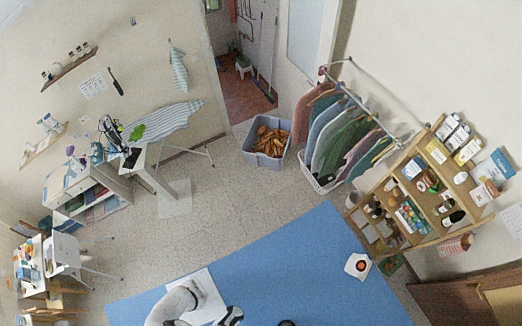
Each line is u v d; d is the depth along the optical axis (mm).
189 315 947
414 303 1544
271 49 2626
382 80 1305
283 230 1277
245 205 2225
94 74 1218
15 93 723
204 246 1963
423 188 1076
